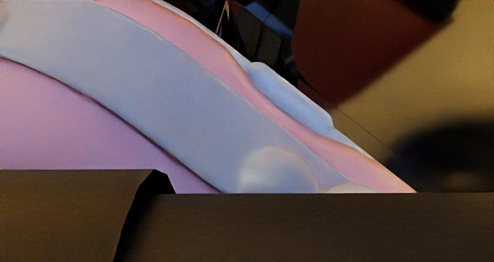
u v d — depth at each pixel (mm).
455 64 214
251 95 101
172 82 96
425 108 199
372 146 181
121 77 94
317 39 184
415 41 207
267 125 98
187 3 189
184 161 93
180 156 93
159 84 95
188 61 97
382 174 106
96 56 95
